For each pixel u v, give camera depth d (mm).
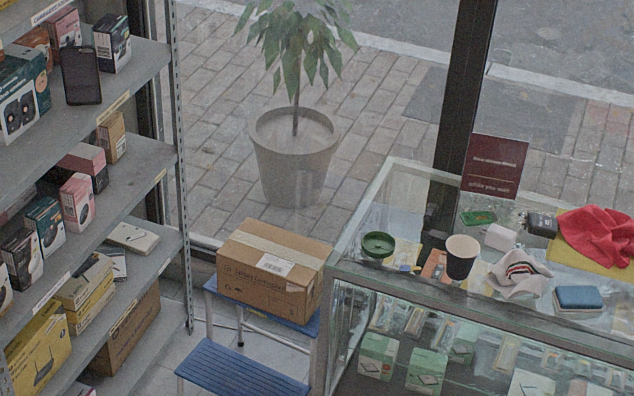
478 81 2376
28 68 1985
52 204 2156
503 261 2005
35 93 2035
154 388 2901
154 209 3172
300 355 3050
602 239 2132
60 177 2411
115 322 2506
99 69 2264
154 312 2974
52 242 2198
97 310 2515
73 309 2384
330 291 2096
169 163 2557
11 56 1994
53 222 2176
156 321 2981
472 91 2400
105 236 2309
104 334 2465
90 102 2143
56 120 2078
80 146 2371
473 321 1982
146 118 2922
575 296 1967
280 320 2560
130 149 2590
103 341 2466
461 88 2410
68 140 2017
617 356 1881
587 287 1993
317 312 2592
